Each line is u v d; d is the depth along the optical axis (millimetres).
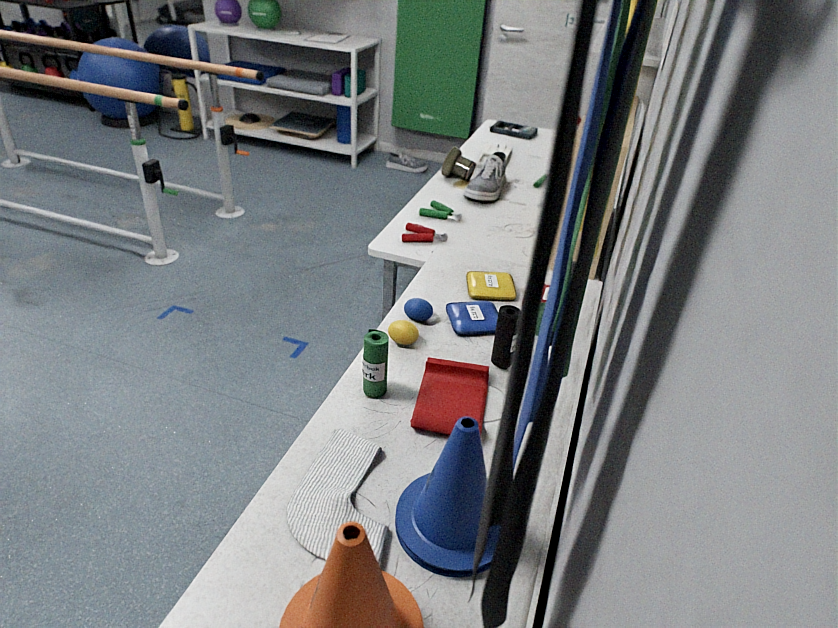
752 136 272
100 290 2912
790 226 186
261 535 849
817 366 140
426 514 831
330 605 617
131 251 3234
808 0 234
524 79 3916
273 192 3970
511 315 1124
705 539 191
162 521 1883
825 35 200
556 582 739
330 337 2713
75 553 1777
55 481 1983
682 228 423
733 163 300
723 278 258
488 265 1521
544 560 843
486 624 563
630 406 460
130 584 1709
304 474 942
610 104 584
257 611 759
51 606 1644
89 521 1867
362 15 4254
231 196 3611
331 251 3364
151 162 2875
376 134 4642
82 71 4558
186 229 3476
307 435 1010
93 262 3119
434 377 1145
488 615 553
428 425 1014
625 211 1557
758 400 174
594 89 502
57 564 1745
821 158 173
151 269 3096
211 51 4808
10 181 3870
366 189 4101
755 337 192
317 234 3521
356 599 608
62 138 4552
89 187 3866
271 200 3867
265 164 4364
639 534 299
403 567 821
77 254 3175
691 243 367
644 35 303
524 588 806
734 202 275
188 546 1817
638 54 300
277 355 2586
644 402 394
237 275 3098
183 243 3339
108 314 2756
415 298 1288
